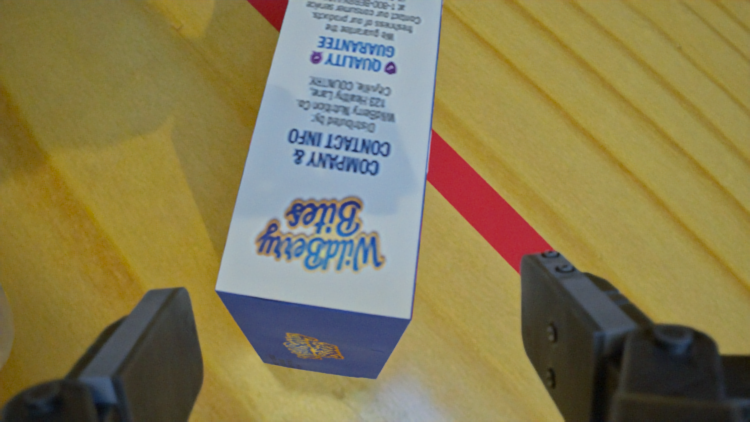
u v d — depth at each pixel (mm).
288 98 202
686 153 373
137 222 326
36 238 317
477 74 386
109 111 355
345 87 205
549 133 371
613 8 424
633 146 372
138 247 320
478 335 313
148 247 320
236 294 174
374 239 182
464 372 304
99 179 335
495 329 315
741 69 411
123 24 385
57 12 387
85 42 377
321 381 297
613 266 335
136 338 88
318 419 289
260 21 393
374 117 201
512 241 337
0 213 321
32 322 297
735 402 64
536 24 410
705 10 435
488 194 349
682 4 434
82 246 317
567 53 401
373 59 211
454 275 326
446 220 340
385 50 213
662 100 390
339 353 237
